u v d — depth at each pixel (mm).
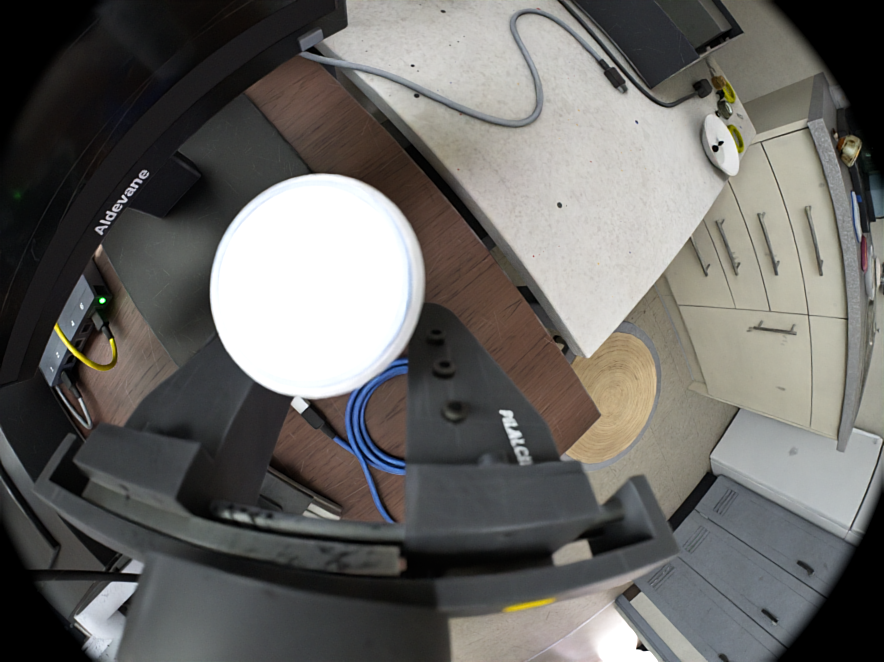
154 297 215
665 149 305
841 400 445
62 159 60
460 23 242
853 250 273
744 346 819
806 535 636
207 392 66
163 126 101
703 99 314
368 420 277
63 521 128
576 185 287
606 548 56
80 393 202
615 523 56
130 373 226
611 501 59
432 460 59
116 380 223
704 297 895
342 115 239
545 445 63
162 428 54
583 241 295
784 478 888
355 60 232
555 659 1541
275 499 243
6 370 79
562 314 299
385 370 267
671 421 1328
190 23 63
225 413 62
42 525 118
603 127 285
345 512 284
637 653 1927
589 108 280
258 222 53
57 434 175
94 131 66
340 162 245
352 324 55
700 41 264
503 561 55
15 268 63
